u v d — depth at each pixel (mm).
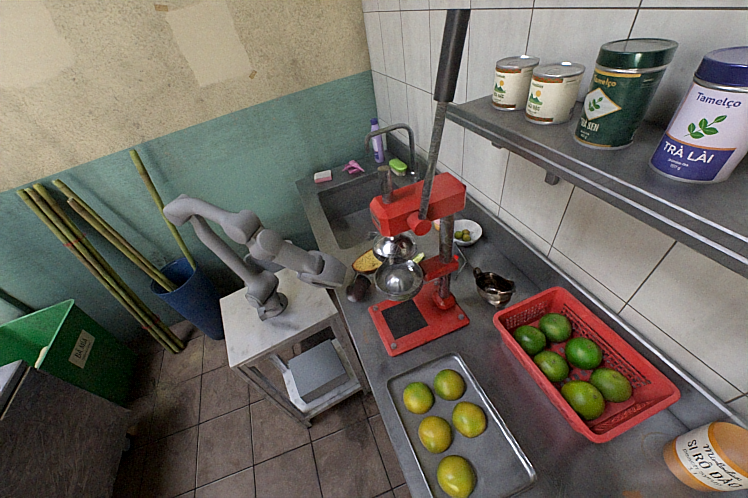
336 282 803
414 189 534
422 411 621
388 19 1078
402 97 1221
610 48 339
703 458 411
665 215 282
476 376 666
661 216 288
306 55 1315
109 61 1104
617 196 324
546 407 590
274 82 1344
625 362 569
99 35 1048
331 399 1359
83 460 1131
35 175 1254
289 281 1095
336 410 1445
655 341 535
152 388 1732
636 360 547
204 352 1857
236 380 1670
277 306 990
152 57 1141
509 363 671
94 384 1504
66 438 1101
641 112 351
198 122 1345
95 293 1723
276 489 1242
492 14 627
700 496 446
